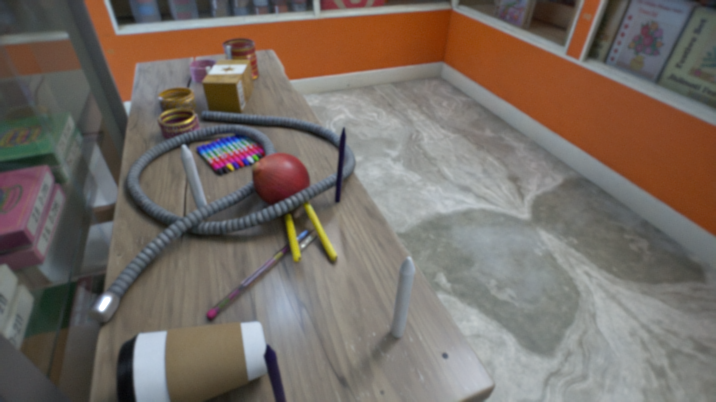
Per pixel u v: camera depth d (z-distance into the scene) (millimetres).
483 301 1004
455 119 1808
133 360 274
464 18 1935
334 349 356
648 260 1133
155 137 644
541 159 1555
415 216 1259
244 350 302
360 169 1462
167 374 277
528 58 1610
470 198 1342
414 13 1951
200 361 288
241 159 587
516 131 1734
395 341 364
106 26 1493
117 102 757
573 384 836
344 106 1882
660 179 1216
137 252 442
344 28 1861
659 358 888
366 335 368
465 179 1430
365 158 1523
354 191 544
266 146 590
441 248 1149
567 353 894
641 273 1093
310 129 663
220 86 682
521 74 1666
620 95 1278
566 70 1451
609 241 1192
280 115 718
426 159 1530
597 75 1339
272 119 678
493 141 1657
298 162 485
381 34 1951
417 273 430
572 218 1274
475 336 923
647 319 972
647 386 836
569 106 1474
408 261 305
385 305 396
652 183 1242
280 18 1723
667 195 1206
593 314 980
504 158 1553
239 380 301
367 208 516
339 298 401
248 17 1689
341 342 362
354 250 455
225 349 298
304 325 375
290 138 653
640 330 946
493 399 808
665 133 1172
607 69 1321
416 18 1972
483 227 1227
